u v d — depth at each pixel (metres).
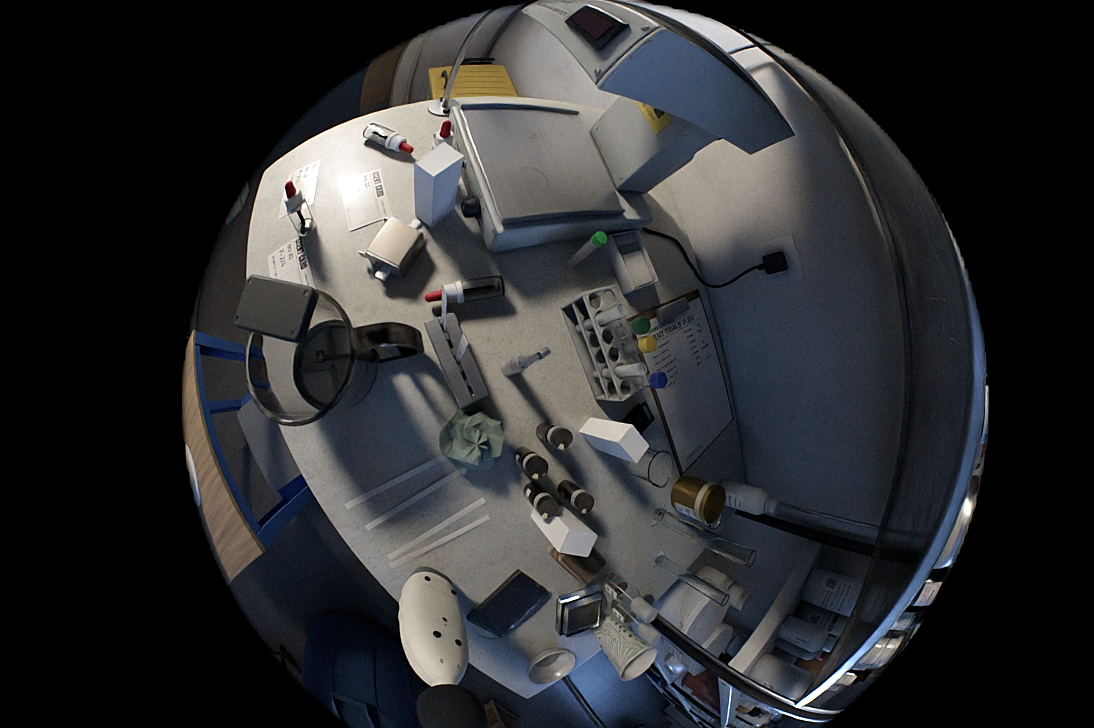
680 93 0.105
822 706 0.314
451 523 0.280
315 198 0.167
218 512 0.139
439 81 0.409
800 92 0.149
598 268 0.374
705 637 0.591
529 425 0.329
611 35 0.059
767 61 0.130
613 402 0.396
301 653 0.491
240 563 0.152
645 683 1.924
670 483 0.474
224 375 0.482
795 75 0.108
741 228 0.408
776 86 0.174
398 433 0.250
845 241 0.270
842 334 0.343
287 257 0.164
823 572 0.417
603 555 0.399
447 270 0.268
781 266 0.362
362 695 0.372
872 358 0.309
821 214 0.280
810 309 0.376
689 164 0.411
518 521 0.324
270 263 0.151
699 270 0.505
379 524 0.237
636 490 0.429
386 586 0.234
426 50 0.312
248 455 0.574
